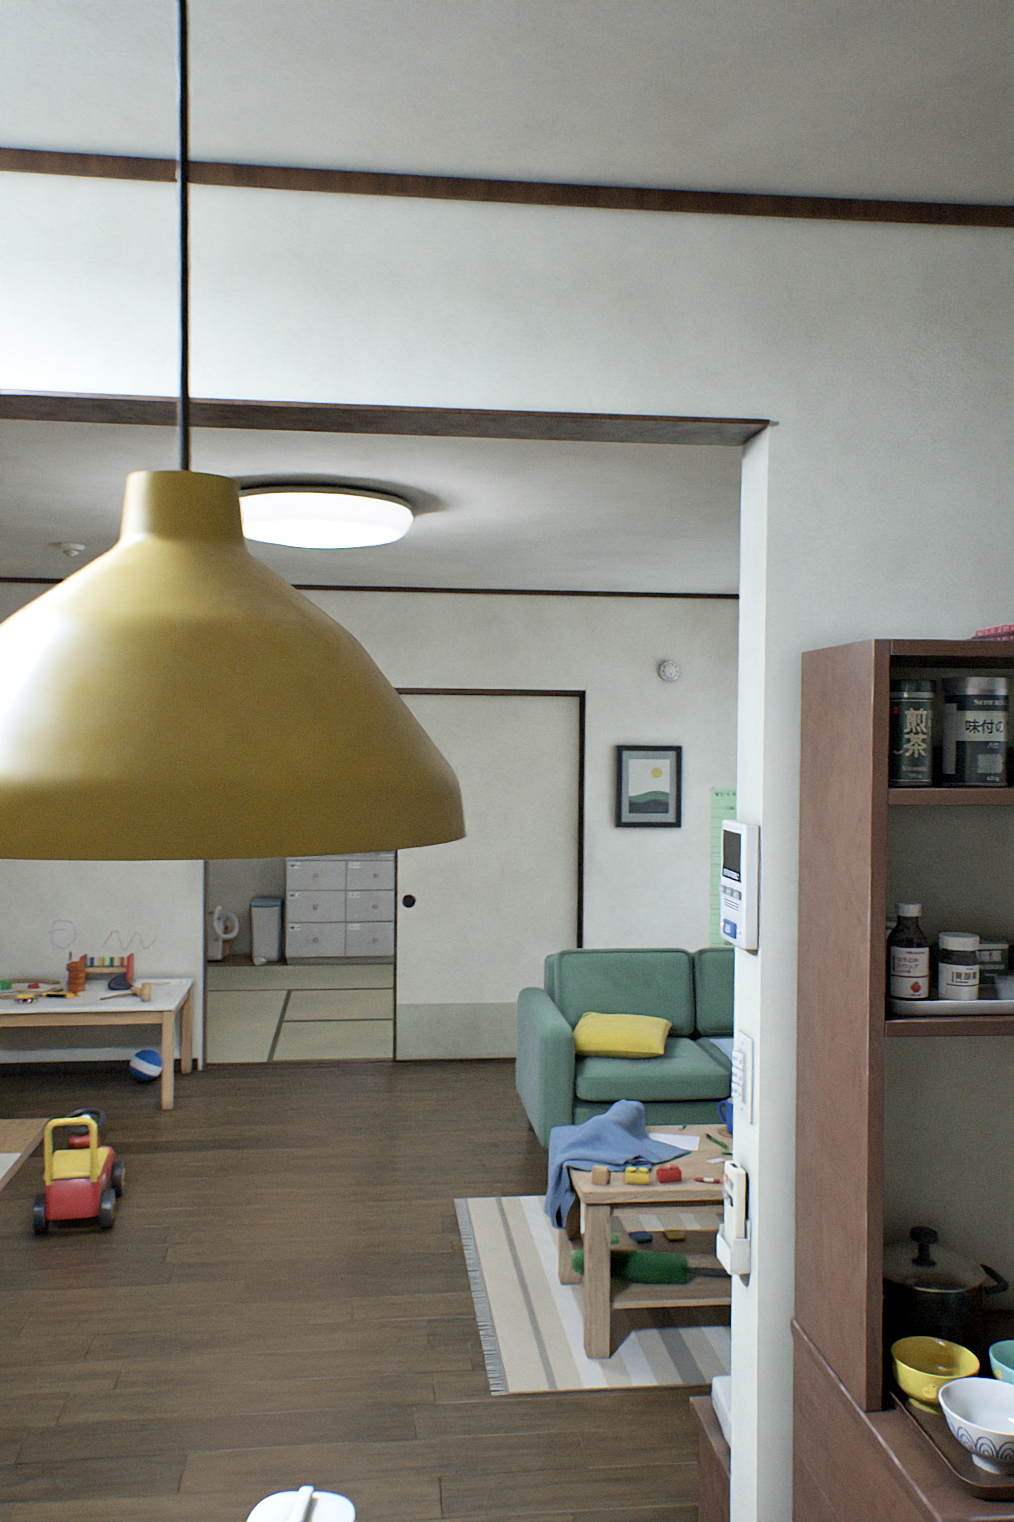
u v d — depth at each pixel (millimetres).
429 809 606
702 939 6509
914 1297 1647
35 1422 3074
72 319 1648
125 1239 4163
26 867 6130
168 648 568
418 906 6377
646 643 6439
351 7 1303
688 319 1737
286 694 575
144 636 571
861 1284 1541
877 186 1708
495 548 4972
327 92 1471
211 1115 5505
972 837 1800
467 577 5886
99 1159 4302
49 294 1644
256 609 603
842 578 1770
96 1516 2713
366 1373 3305
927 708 1583
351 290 1686
